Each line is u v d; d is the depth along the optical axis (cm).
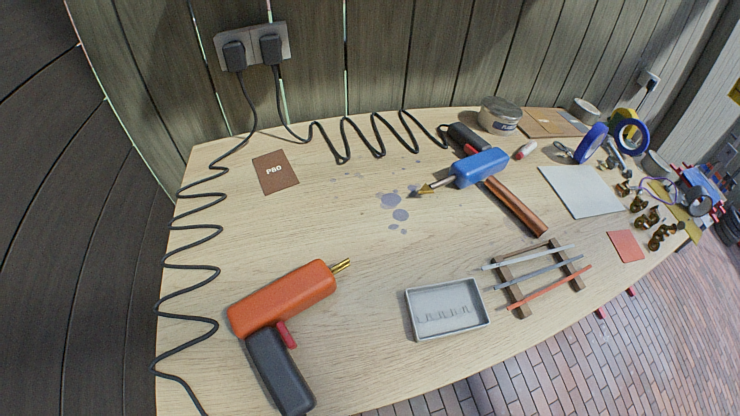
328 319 32.1
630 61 60.2
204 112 49.6
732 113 112.5
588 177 50.5
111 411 25.5
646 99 78.2
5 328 12.5
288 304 29.2
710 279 127.6
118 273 38.3
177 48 36.9
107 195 38.0
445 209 43.3
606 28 49.7
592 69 62.6
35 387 14.1
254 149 51.9
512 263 35.9
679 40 50.4
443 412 96.0
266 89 50.4
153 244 52.5
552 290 34.6
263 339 26.8
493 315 32.6
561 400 94.6
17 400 10.8
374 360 29.3
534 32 50.9
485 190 46.4
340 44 47.0
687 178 63.8
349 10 41.5
